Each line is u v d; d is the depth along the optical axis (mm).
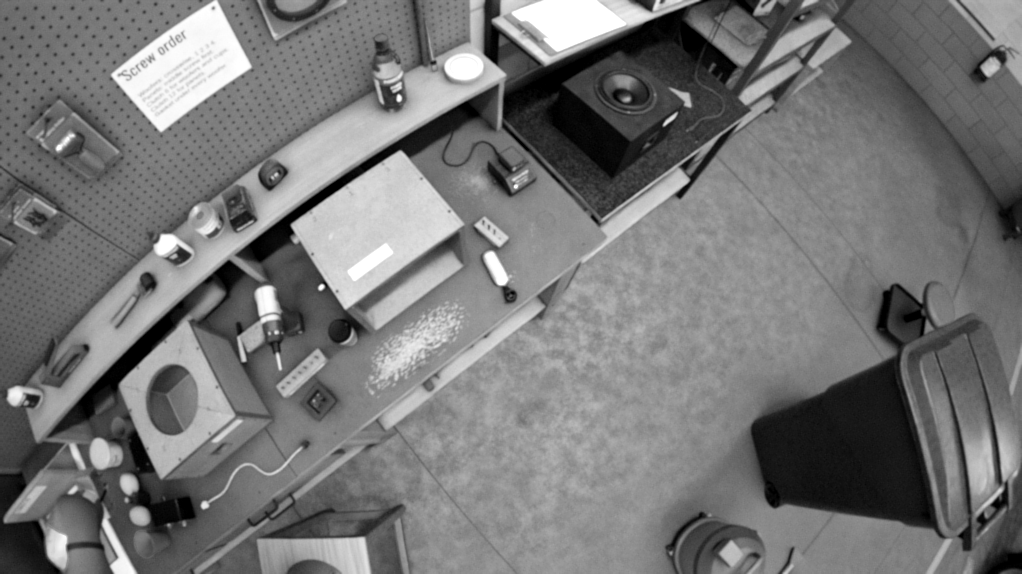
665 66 1678
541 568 1823
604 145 1384
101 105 559
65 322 817
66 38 404
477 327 1238
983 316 2473
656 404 2082
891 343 2302
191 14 577
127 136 660
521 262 1303
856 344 2274
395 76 978
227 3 617
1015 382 2344
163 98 668
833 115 2818
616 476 1971
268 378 1142
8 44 310
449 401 2007
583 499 1930
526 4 1240
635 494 1953
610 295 2218
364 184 1048
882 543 1933
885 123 2905
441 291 1258
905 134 2912
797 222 2468
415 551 1798
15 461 872
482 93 1322
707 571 1530
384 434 1737
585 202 1454
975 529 840
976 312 2472
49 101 454
